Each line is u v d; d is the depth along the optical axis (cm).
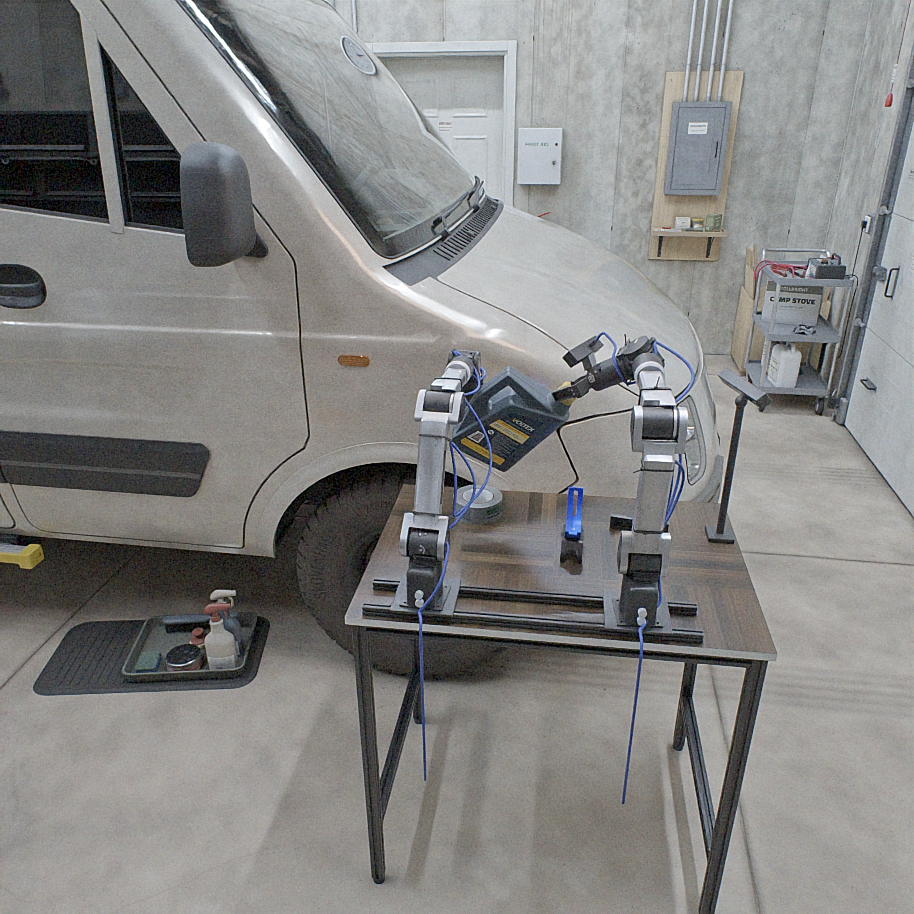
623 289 269.3
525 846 203.3
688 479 237.9
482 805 215.1
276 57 358.2
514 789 220.0
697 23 495.3
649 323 250.5
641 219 551.3
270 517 238.8
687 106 506.2
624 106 522.4
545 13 506.7
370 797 181.6
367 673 164.5
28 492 251.1
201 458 231.0
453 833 207.1
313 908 188.2
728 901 189.2
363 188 335.0
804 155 517.3
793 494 379.8
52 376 229.9
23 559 260.4
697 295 567.4
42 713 248.4
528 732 239.6
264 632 284.0
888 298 400.6
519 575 170.9
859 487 386.0
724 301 566.1
